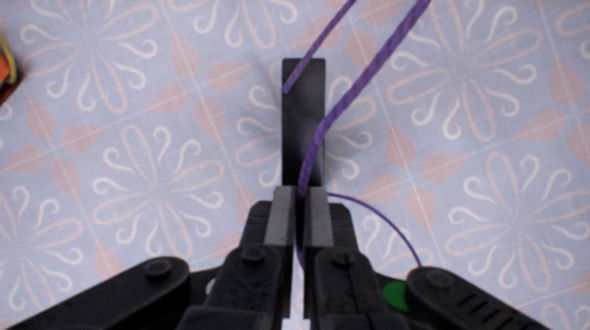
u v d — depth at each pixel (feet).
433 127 0.808
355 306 0.214
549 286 0.837
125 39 0.816
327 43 0.797
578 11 0.768
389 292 0.250
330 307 0.214
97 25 0.815
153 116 0.833
